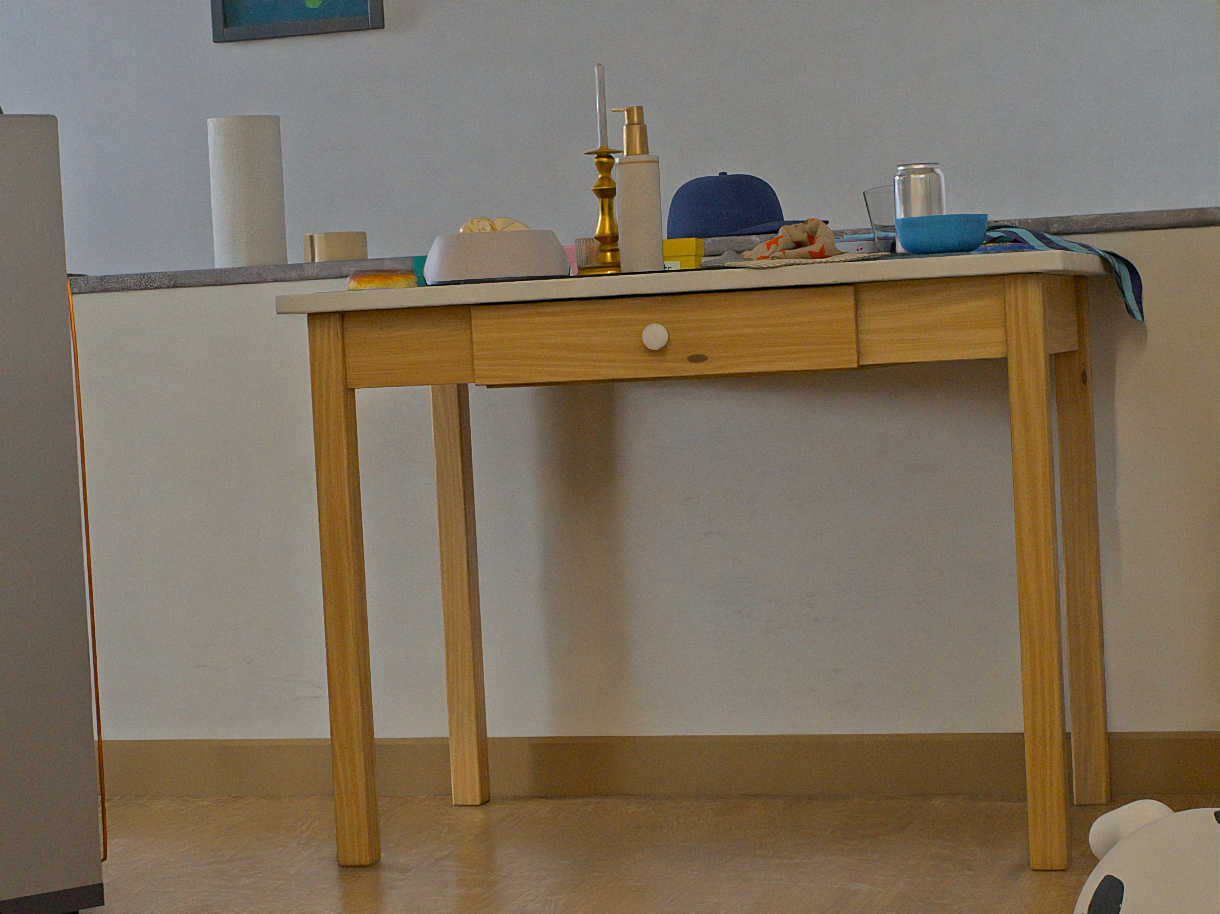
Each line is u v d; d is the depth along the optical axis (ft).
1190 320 12.144
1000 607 12.457
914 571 12.560
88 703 10.717
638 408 12.889
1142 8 15.657
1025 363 10.594
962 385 12.448
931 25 16.005
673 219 12.890
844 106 16.178
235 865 11.684
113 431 13.669
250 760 13.516
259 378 13.428
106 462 13.689
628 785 12.967
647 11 16.485
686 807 12.546
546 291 11.025
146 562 13.658
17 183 10.528
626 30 16.529
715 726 12.870
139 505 13.651
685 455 12.837
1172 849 6.777
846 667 12.676
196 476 13.554
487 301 11.103
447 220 16.922
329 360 11.414
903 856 11.128
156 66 17.419
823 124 16.220
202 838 12.385
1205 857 6.572
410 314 11.342
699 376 11.007
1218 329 12.111
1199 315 12.131
